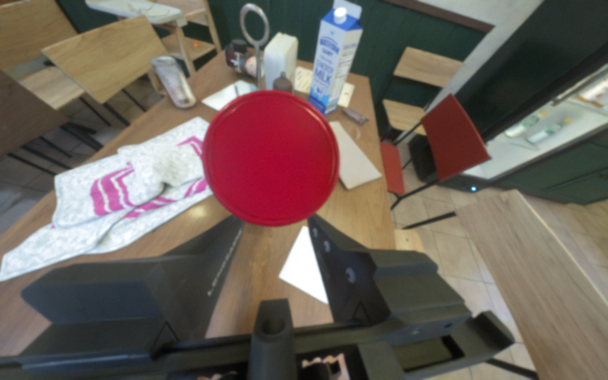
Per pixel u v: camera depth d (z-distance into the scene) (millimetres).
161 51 746
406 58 1087
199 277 63
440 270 1081
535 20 853
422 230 1228
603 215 1709
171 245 273
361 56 1198
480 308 988
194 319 62
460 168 562
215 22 1162
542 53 799
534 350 352
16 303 204
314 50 1215
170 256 57
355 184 396
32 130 440
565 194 1500
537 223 384
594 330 294
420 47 1097
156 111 437
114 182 291
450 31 1005
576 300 319
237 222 99
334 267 80
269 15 1085
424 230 1231
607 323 283
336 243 79
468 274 1096
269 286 264
